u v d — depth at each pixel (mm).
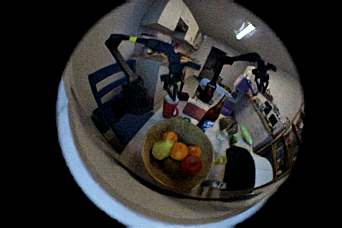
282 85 595
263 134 810
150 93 1178
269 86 1162
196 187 220
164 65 928
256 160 185
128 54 745
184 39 1316
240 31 711
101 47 286
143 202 53
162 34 982
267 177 102
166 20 503
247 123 1391
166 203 85
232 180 208
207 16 745
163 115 421
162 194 148
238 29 681
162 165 242
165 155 225
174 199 133
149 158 221
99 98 299
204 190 212
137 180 171
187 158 232
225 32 1243
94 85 229
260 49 764
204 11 547
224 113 2065
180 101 583
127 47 638
